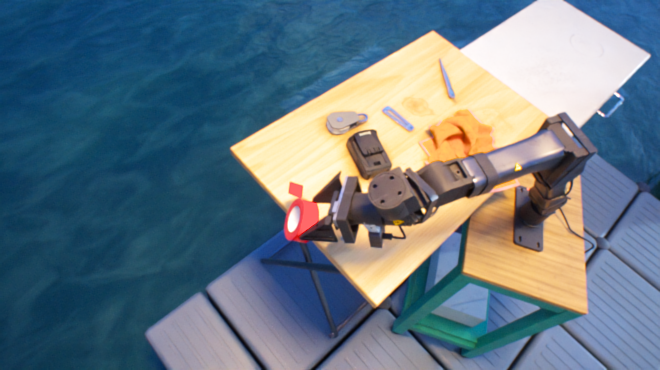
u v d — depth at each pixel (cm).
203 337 143.3
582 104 150.7
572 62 163.5
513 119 115.5
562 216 109.9
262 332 147.0
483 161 65.8
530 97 148.8
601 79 160.2
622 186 208.2
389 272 85.9
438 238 91.9
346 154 100.8
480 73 124.2
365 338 150.9
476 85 121.0
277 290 155.8
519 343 157.8
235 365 140.2
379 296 82.9
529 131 113.9
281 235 168.0
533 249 102.4
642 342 165.0
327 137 102.8
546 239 105.3
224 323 147.4
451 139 107.7
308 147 100.4
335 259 85.8
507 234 104.5
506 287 97.2
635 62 169.4
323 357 147.2
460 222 94.9
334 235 71.4
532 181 114.9
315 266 113.9
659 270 184.4
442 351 152.2
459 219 95.3
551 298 96.7
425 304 120.8
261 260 158.2
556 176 71.3
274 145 99.3
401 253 88.6
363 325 153.8
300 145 100.3
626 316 170.1
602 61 166.6
